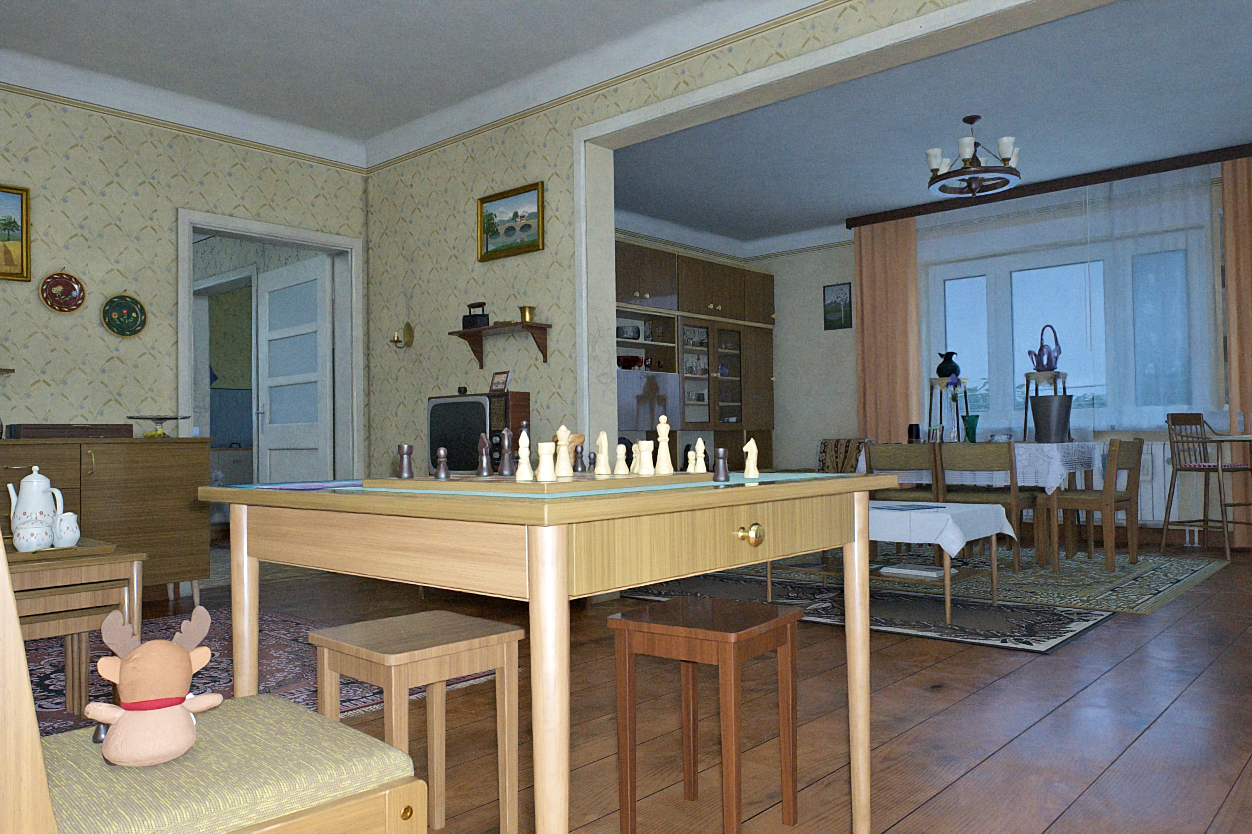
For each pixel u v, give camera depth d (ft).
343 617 14.280
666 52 14.219
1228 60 15.806
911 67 15.929
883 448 19.379
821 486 4.641
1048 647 11.437
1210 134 19.747
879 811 6.569
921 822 6.369
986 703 9.166
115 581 8.231
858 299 26.857
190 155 16.882
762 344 27.290
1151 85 16.906
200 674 10.750
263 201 17.908
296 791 3.287
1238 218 20.579
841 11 12.237
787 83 12.962
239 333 31.727
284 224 18.221
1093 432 23.107
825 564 15.174
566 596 3.445
